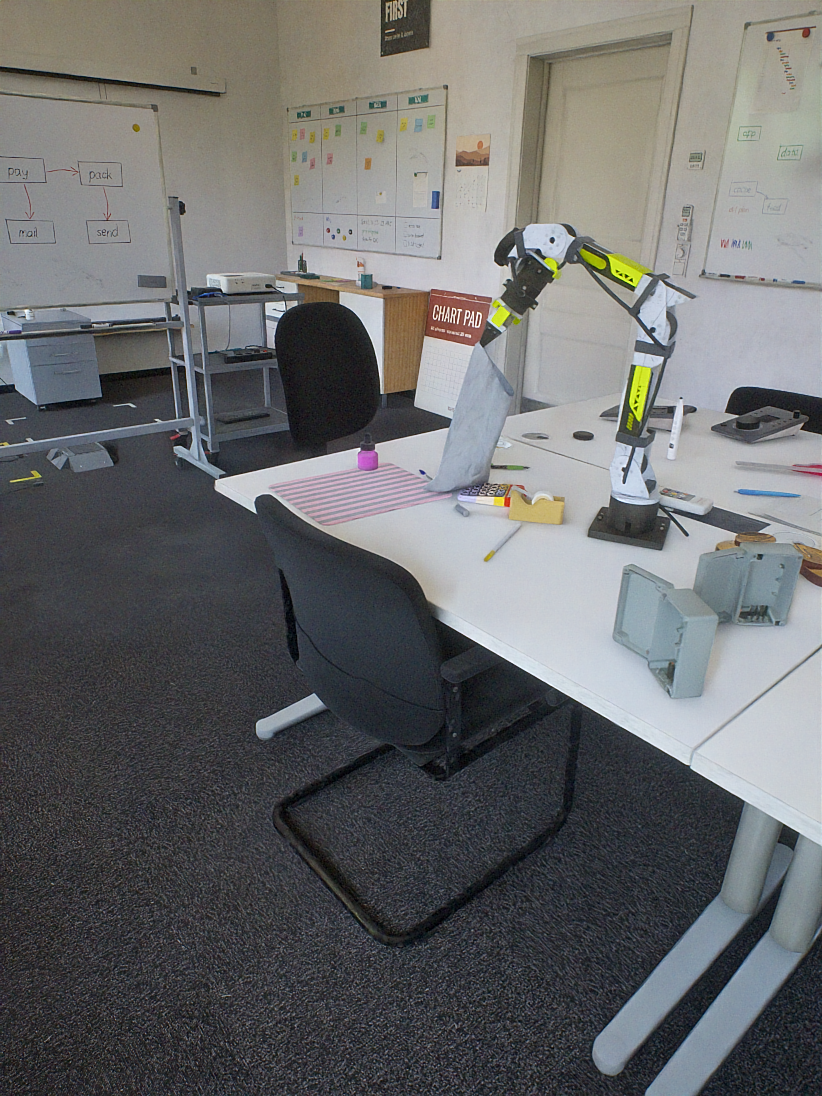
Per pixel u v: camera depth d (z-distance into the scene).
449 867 1.621
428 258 5.008
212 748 1.953
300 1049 1.265
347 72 5.221
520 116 4.155
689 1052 1.238
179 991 1.352
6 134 2.791
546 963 1.420
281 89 5.881
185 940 1.445
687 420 2.331
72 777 1.843
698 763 0.882
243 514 3.414
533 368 4.742
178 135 5.536
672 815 1.777
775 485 1.792
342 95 5.322
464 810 1.775
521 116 4.152
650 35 3.490
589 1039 1.292
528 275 1.398
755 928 1.501
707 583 1.134
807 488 1.778
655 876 1.612
